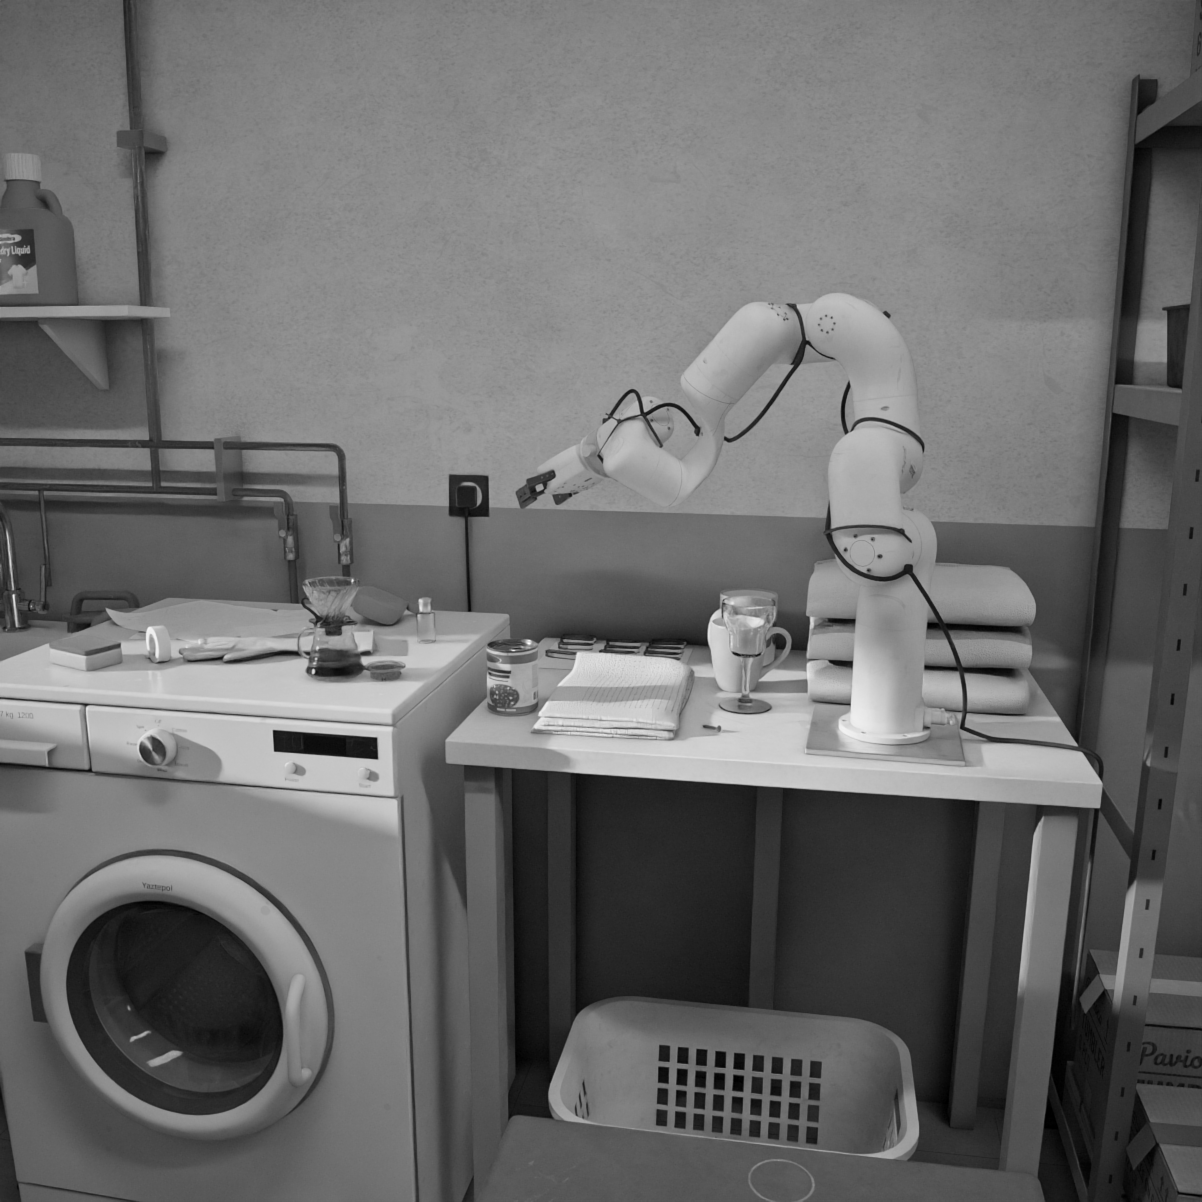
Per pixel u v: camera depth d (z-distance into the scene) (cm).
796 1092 226.3
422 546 218.3
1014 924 212.7
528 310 205.6
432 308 208.7
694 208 196.9
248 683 163.7
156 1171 175.8
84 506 229.5
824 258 194.8
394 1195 168.5
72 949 164.9
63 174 216.1
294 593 220.3
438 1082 177.7
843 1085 203.5
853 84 188.3
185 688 161.0
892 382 148.8
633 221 199.2
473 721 167.0
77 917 162.7
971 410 195.6
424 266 207.3
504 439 211.2
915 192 190.0
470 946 167.1
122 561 230.5
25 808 166.1
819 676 175.3
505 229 203.4
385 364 212.4
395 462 215.9
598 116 196.6
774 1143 206.5
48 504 230.9
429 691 165.8
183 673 168.5
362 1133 167.2
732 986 225.5
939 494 199.4
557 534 213.1
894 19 185.2
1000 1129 214.8
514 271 204.6
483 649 192.7
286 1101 163.1
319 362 214.6
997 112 185.3
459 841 183.6
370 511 218.8
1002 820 201.5
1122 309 187.1
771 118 191.7
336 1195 170.4
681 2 190.4
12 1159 203.6
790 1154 133.8
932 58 185.3
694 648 209.1
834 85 188.9
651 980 228.4
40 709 161.7
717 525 207.4
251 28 204.1
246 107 207.2
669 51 192.4
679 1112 220.1
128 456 225.5
